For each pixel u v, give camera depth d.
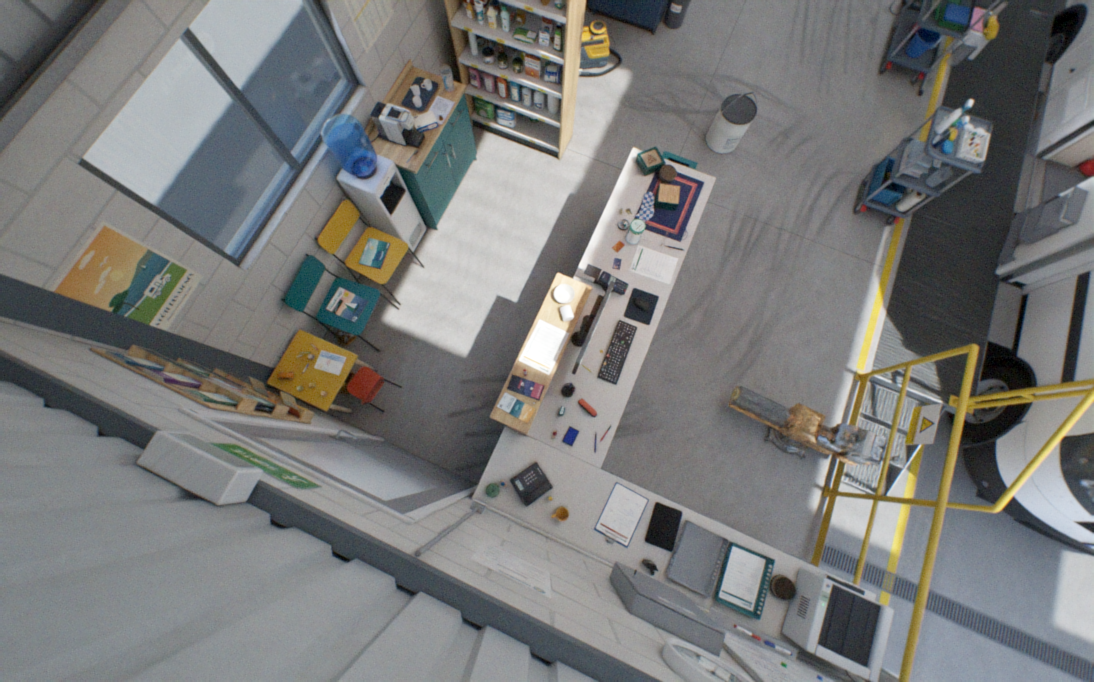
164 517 0.938
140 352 2.185
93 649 0.556
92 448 1.112
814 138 4.368
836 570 3.948
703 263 4.043
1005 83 4.519
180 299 2.447
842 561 3.966
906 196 3.870
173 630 0.668
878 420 4.274
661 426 3.680
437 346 3.863
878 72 4.561
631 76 4.567
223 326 2.806
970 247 4.066
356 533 1.201
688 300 3.955
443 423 3.697
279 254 3.008
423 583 1.164
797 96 4.493
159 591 0.705
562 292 2.781
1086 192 3.528
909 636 2.386
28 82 1.528
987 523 4.037
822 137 4.370
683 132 4.394
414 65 3.547
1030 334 3.746
